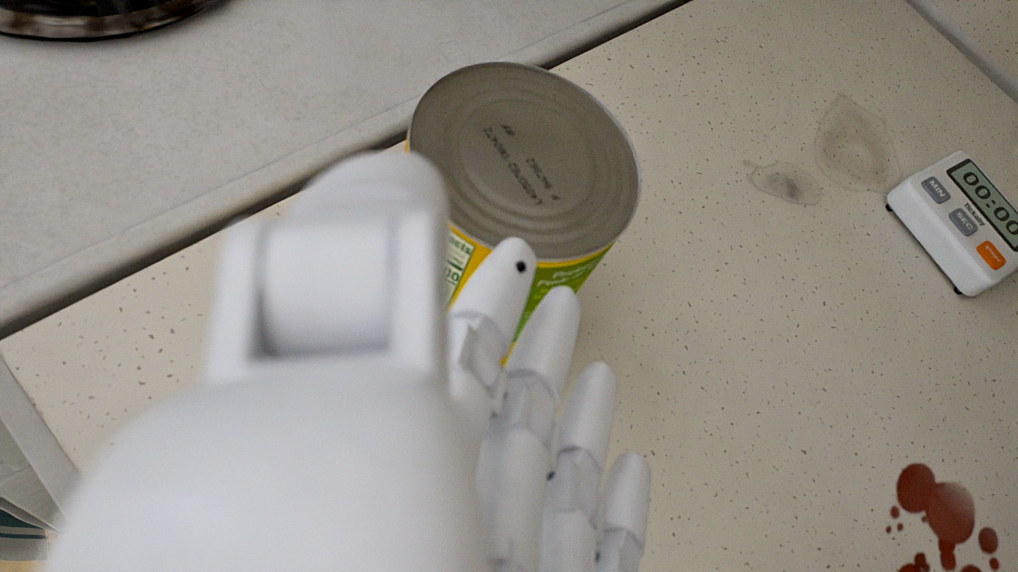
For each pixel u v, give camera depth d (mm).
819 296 368
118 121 299
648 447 301
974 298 402
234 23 340
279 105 326
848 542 308
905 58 494
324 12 359
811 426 330
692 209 370
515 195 213
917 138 455
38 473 232
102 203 281
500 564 112
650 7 434
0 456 323
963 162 419
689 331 335
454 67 367
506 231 206
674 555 283
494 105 227
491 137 220
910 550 315
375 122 333
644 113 392
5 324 252
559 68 389
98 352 255
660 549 282
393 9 374
